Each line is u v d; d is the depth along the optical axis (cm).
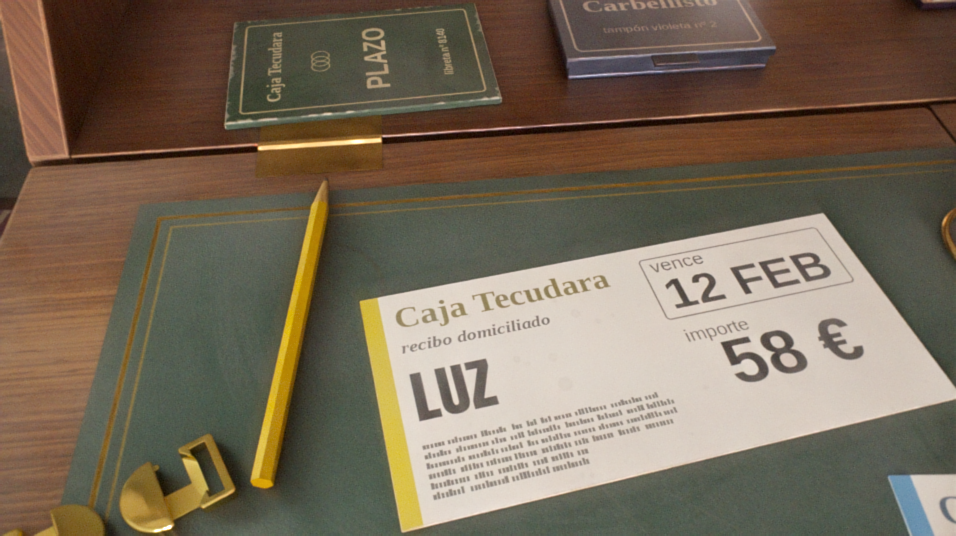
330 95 39.6
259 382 28.7
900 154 37.3
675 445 27.0
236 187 35.6
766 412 27.9
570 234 33.7
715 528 25.1
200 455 26.7
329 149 37.3
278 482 26.1
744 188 35.7
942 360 29.5
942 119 39.2
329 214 34.5
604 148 37.6
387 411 27.8
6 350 29.6
